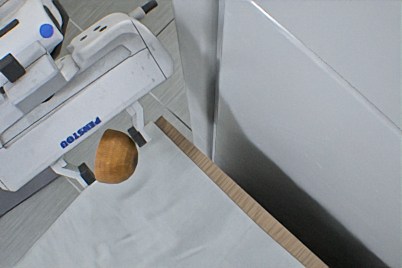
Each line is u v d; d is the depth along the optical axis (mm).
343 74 325
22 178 482
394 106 305
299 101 428
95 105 483
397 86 283
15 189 484
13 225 1503
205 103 729
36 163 482
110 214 615
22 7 406
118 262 605
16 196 1506
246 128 654
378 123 342
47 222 1505
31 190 1510
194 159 628
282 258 605
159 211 616
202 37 491
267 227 613
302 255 606
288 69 390
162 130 635
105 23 476
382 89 300
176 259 606
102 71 477
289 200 831
